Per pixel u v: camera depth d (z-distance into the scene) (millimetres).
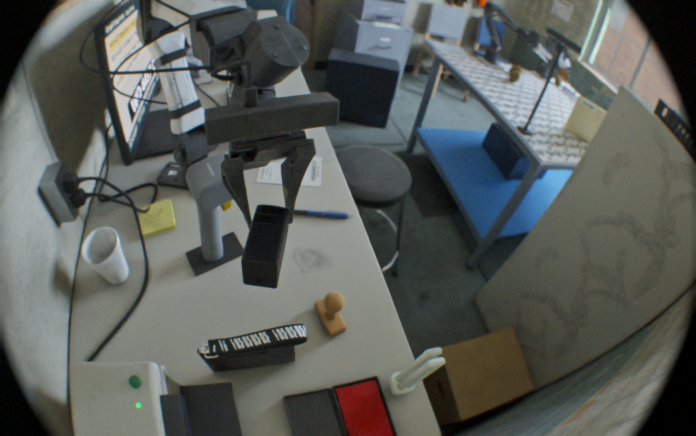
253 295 540
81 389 264
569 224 1012
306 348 495
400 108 2794
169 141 742
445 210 2046
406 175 1252
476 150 2148
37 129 352
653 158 604
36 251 353
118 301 479
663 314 573
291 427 402
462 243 1898
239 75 335
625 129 694
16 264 286
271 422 410
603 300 853
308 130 850
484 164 2057
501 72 1762
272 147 330
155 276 526
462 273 1759
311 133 843
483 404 1050
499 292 1453
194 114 548
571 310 1010
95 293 475
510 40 3215
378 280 593
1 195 253
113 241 488
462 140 2197
